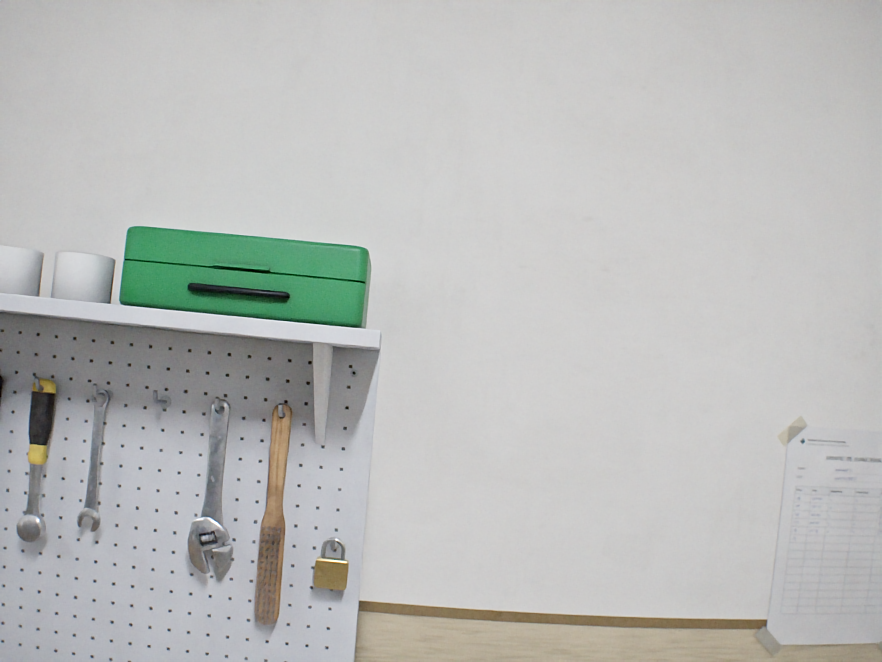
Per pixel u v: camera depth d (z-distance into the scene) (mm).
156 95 1067
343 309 879
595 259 1088
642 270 1091
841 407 1098
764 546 1081
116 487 1022
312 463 1038
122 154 1060
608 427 1078
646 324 1088
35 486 978
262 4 1081
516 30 1099
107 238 1053
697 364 1089
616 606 1065
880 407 1102
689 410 1085
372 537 1052
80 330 1029
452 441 1065
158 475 1026
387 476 1057
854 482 1092
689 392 1086
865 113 1124
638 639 1064
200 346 1037
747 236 1102
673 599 1070
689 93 1109
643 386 1083
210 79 1072
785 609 1077
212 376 1036
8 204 1048
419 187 1080
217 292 872
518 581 1060
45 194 1051
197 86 1071
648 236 1094
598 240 1090
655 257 1093
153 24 1072
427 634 1049
